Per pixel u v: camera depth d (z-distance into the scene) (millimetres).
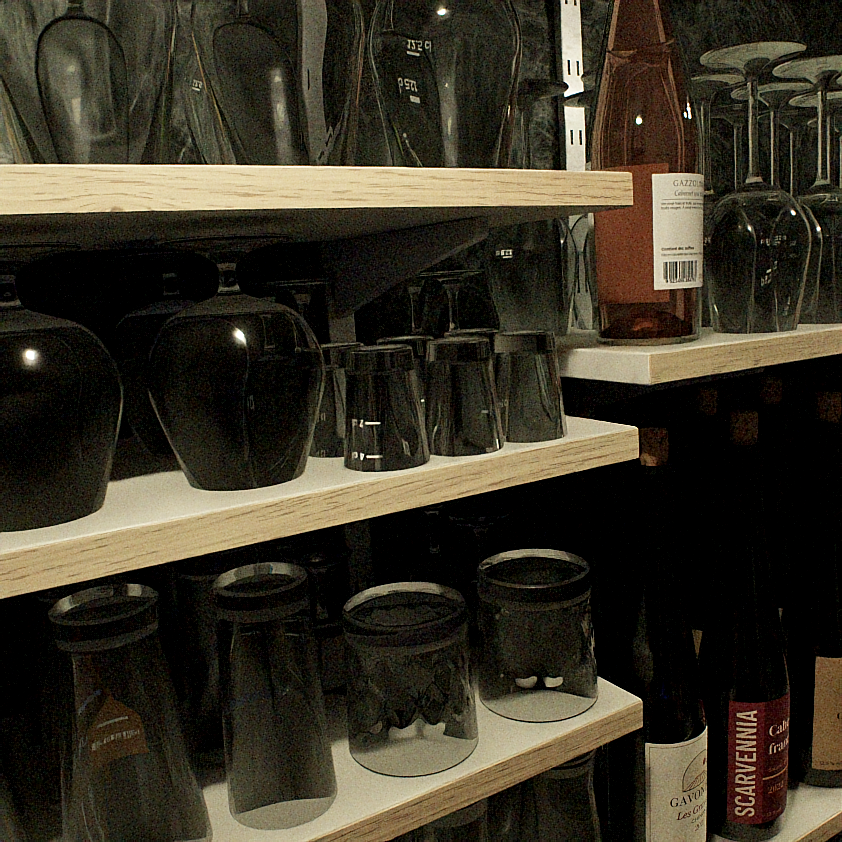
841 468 704
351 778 480
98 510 394
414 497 437
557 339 663
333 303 674
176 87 602
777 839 669
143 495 419
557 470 486
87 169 338
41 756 521
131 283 602
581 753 523
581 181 472
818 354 606
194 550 379
